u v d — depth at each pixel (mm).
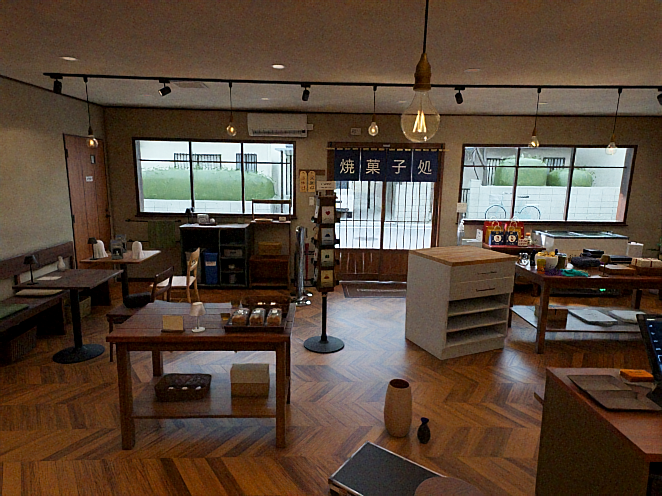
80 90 4729
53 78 3887
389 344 4196
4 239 4102
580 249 5770
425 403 3152
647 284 3977
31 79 4211
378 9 2157
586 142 6151
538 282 4078
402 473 2285
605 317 4328
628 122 6117
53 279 3687
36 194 4542
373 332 4497
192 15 2299
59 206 4931
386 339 4318
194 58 3192
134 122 5940
